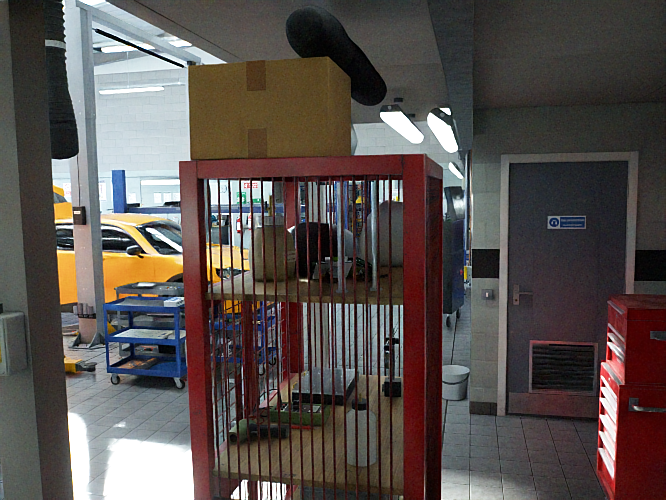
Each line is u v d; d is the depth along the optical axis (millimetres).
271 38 2363
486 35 2362
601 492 3529
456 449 4167
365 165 1343
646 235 4385
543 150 4488
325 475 1497
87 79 6908
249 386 1934
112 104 16492
